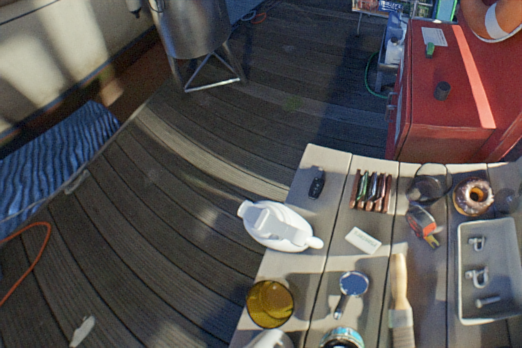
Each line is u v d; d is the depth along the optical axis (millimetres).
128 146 594
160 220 354
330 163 422
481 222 263
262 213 157
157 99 1064
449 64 836
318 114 1414
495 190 353
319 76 1774
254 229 134
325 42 2237
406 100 656
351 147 1206
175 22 952
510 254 183
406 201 347
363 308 114
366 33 2489
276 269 158
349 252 226
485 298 110
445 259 208
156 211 381
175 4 923
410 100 654
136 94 1348
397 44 1586
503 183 367
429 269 191
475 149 607
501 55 608
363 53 2147
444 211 320
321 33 2381
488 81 657
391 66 1549
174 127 939
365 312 107
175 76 1113
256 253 450
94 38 680
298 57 1958
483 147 581
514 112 459
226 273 293
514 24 450
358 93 1657
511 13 443
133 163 525
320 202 326
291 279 147
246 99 1392
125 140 613
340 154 449
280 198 799
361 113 1477
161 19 907
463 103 647
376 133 1328
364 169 419
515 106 463
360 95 1640
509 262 167
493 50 670
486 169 414
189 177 685
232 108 1280
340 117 1419
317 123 1340
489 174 399
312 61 1938
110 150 477
